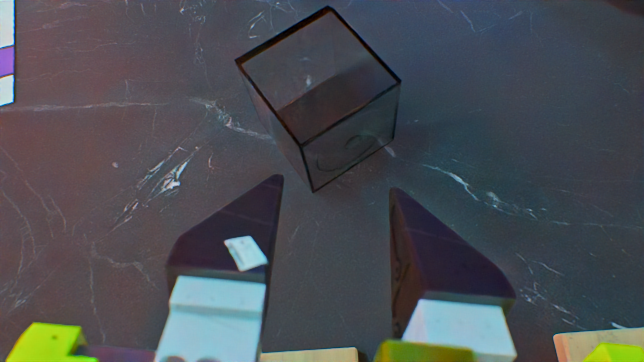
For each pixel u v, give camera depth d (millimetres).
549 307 288
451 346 104
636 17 369
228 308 110
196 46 392
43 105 380
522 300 291
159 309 306
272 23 395
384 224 317
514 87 352
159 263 318
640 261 294
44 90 386
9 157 362
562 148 329
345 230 318
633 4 374
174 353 104
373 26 386
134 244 325
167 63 387
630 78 347
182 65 385
